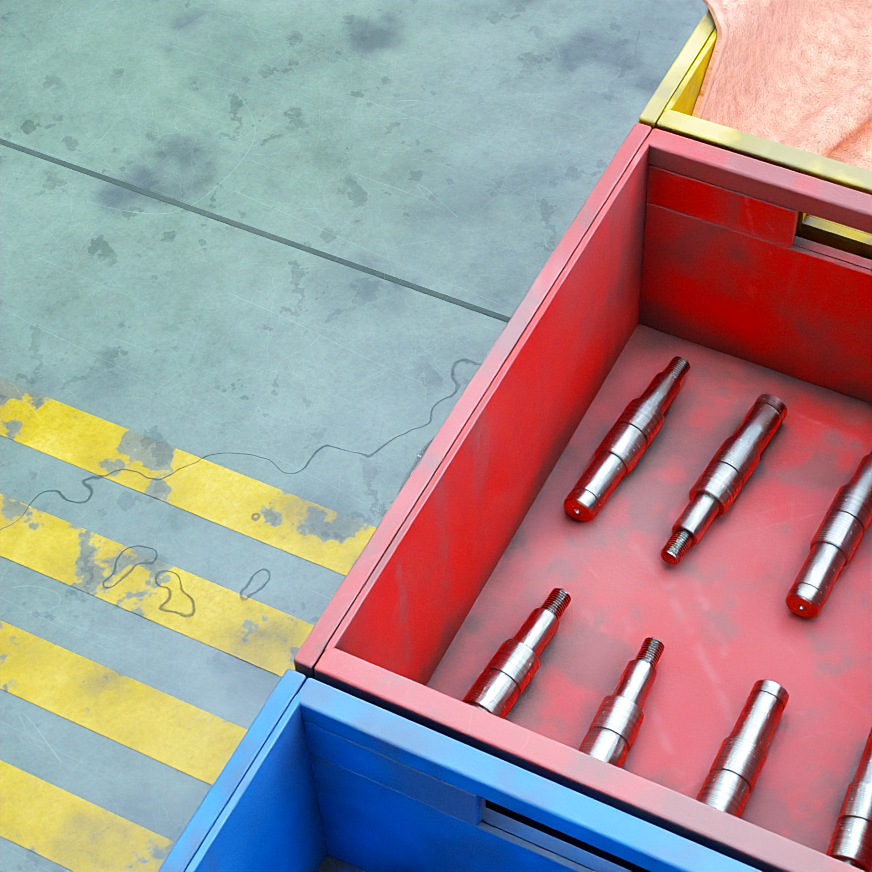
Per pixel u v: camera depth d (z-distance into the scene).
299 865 0.978
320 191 1.769
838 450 1.164
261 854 0.919
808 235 1.146
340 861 1.012
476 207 1.748
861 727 1.048
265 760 0.879
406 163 1.786
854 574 1.109
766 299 1.159
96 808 1.393
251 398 1.622
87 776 1.410
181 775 1.408
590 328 1.131
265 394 1.624
